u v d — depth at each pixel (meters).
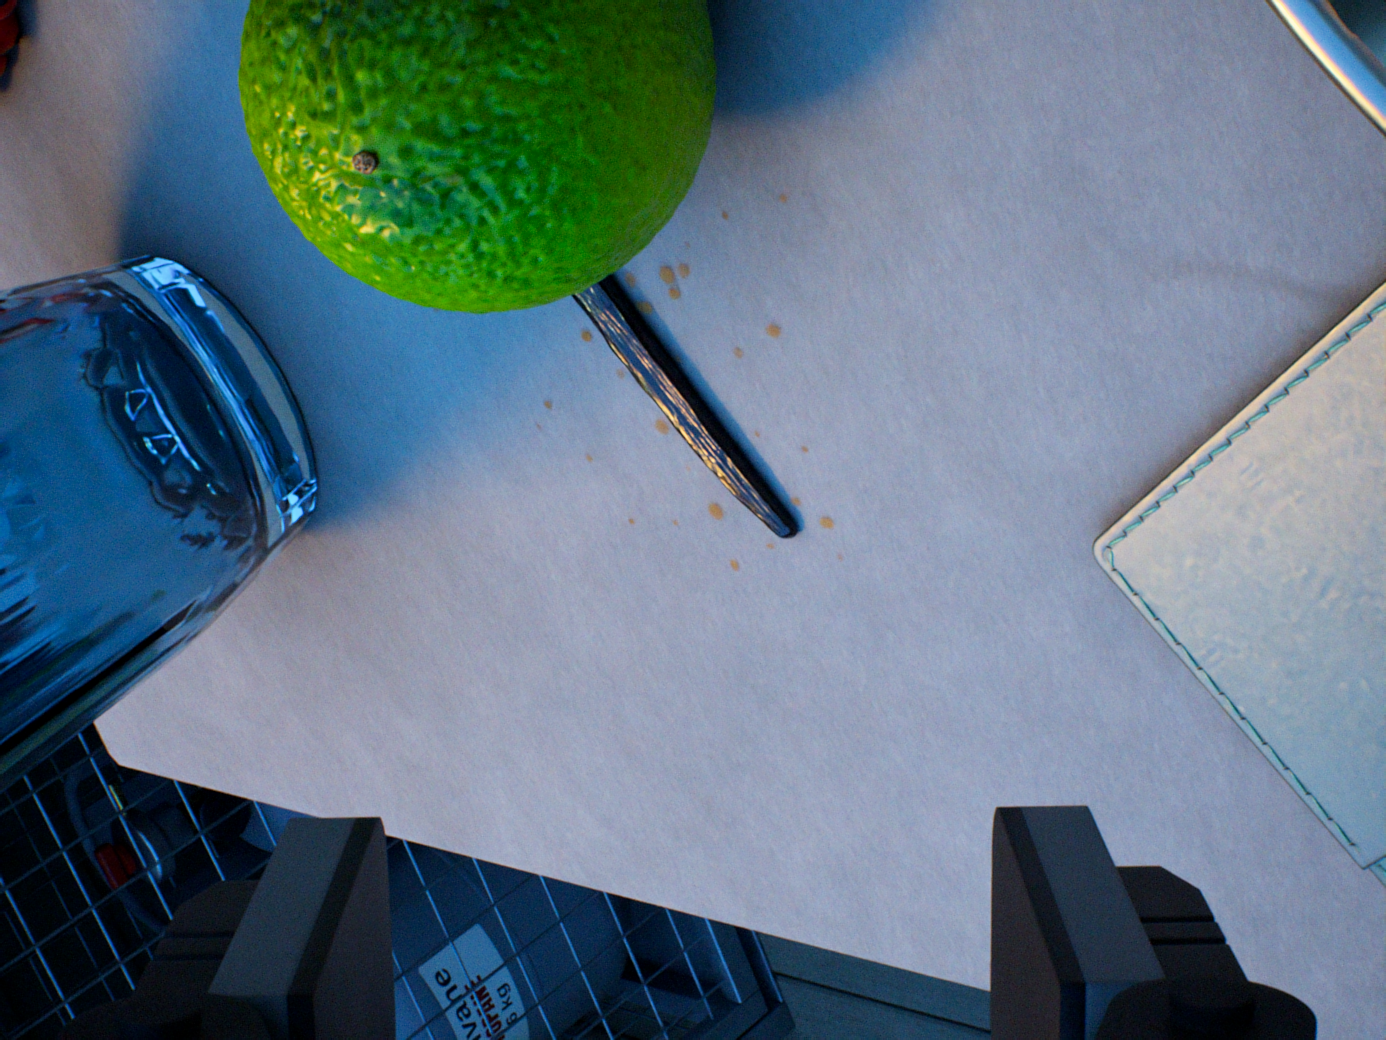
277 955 0.164
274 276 0.415
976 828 0.354
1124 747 0.323
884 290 0.311
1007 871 0.184
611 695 0.406
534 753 0.434
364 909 0.182
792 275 0.322
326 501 0.442
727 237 0.328
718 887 0.413
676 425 0.349
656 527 0.373
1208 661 0.299
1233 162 0.263
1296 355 0.270
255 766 0.522
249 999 0.158
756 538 0.357
